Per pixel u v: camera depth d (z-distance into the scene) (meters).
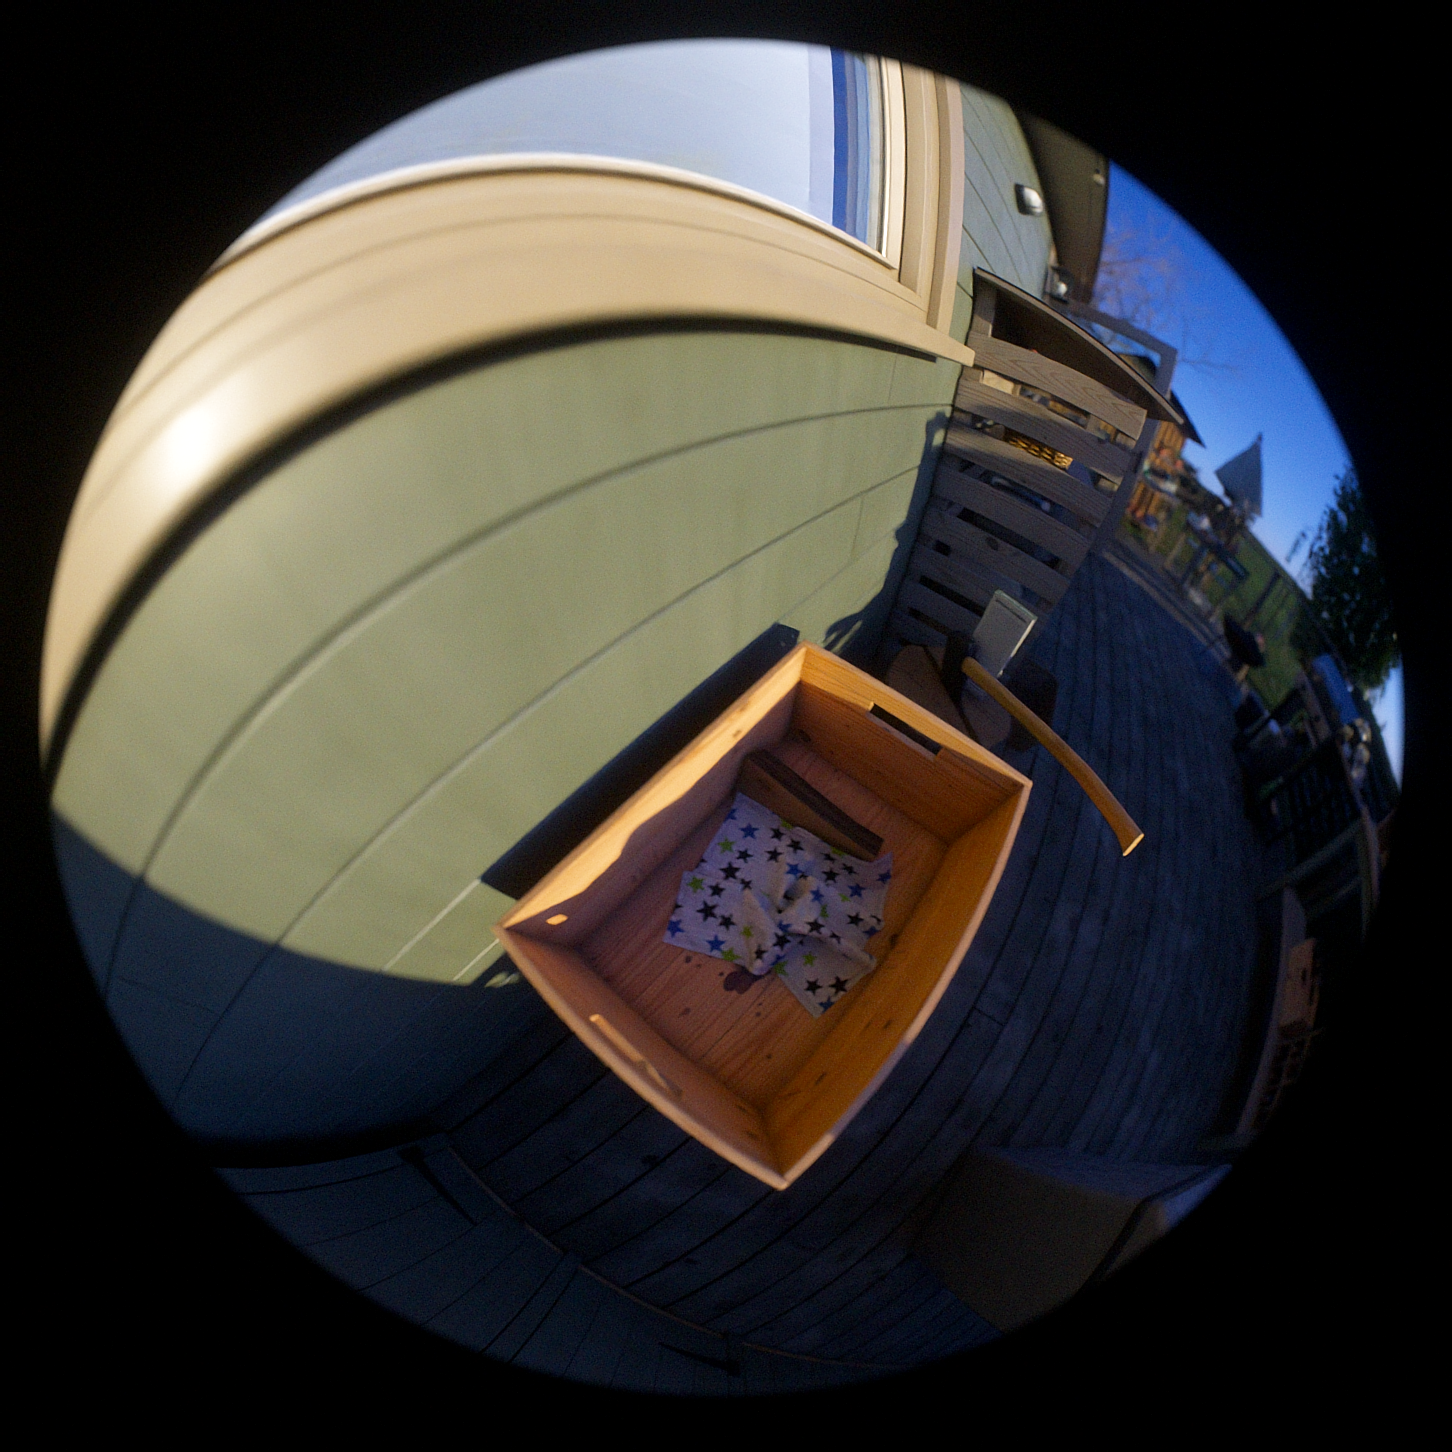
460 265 0.053
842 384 0.348
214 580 0.073
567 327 0.143
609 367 0.179
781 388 0.292
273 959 0.150
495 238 0.074
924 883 0.527
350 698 0.170
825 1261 0.312
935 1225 0.318
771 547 0.445
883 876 0.506
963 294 0.389
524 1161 0.491
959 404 0.632
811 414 0.347
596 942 0.484
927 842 0.566
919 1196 0.417
